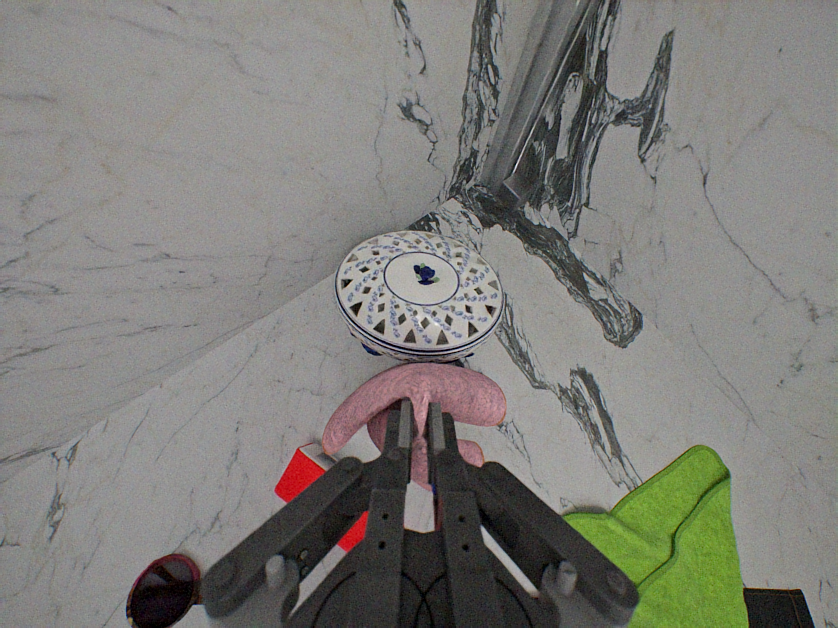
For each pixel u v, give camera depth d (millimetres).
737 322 360
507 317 446
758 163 268
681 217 342
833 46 207
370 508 105
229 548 338
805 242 274
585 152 387
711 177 300
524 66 344
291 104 222
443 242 344
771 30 223
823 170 242
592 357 435
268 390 393
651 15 268
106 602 317
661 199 348
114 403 360
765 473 400
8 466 328
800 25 212
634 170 353
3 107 140
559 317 452
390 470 126
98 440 363
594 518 352
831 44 207
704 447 401
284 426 381
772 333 337
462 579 84
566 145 402
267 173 253
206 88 182
